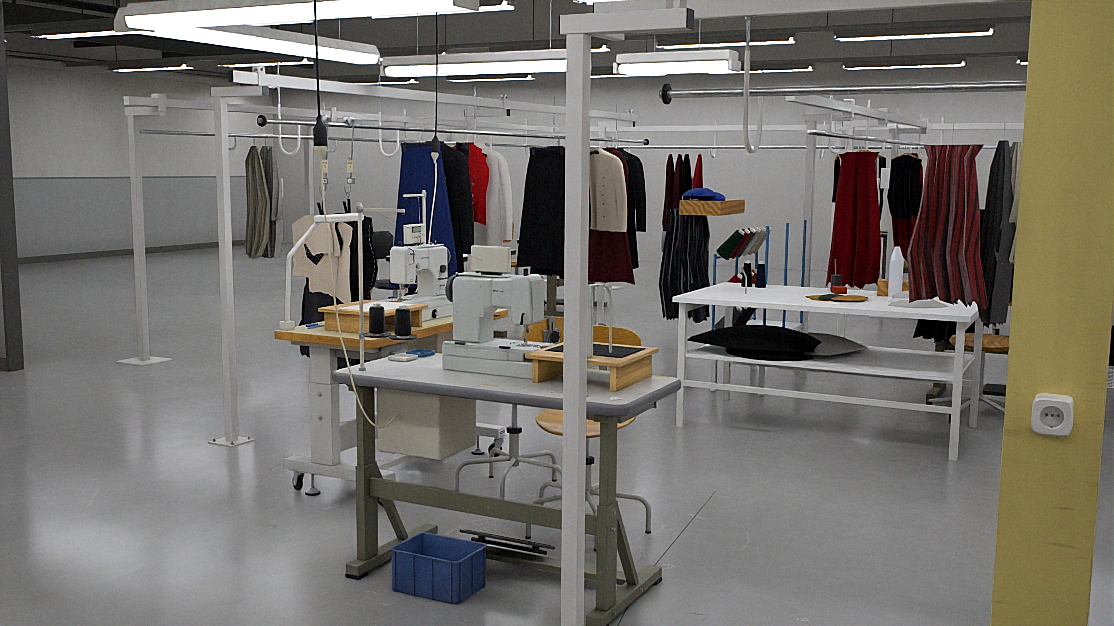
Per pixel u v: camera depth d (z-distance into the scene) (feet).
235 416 20.035
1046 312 6.329
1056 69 6.156
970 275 16.572
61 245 55.680
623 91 57.771
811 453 19.640
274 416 22.128
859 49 52.053
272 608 12.625
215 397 23.857
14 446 19.643
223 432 20.788
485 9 31.253
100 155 57.400
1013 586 6.594
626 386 12.548
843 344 21.300
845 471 18.500
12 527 15.323
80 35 38.728
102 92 57.230
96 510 16.098
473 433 13.840
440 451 13.187
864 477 18.153
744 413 22.761
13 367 26.625
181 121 62.127
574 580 10.142
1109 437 20.998
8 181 26.151
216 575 13.615
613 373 12.277
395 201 65.222
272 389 24.745
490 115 26.288
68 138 55.597
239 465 18.544
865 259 26.218
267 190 29.243
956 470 18.620
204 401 23.451
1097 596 13.191
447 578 12.763
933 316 19.023
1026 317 6.381
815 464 18.918
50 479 17.637
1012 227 16.415
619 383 12.363
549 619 12.387
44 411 22.391
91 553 14.338
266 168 29.575
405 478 17.866
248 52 61.827
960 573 13.899
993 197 16.717
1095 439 6.292
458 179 22.615
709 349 21.913
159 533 15.129
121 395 23.976
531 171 27.729
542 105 27.810
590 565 13.587
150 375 26.233
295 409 22.769
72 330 33.038
